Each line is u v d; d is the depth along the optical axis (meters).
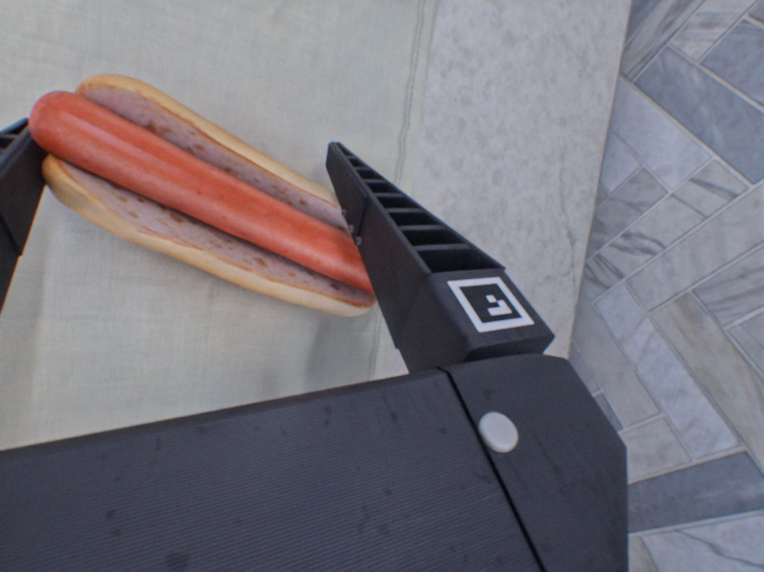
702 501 0.201
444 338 0.086
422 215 0.120
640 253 0.239
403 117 0.192
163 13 0.141
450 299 0.086
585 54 0.246
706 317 0.207
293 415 0.050
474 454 0.052
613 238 0.255
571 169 0.254
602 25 0.250
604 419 0.065
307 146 0.172
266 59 0.159
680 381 0.215
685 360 0.213
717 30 0.214
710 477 0.199
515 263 0.242
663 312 0.225
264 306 0.172
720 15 0.213
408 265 0.099
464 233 0.220
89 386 0.145
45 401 0.140
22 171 0.100
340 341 0.192
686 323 0.214
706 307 0.207
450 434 0.053
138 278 0.148
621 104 0.257
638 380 0.234
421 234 0.111
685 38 0.227
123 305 0.147
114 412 0.150
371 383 0.058
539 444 0.056
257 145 0.162
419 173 0.201
